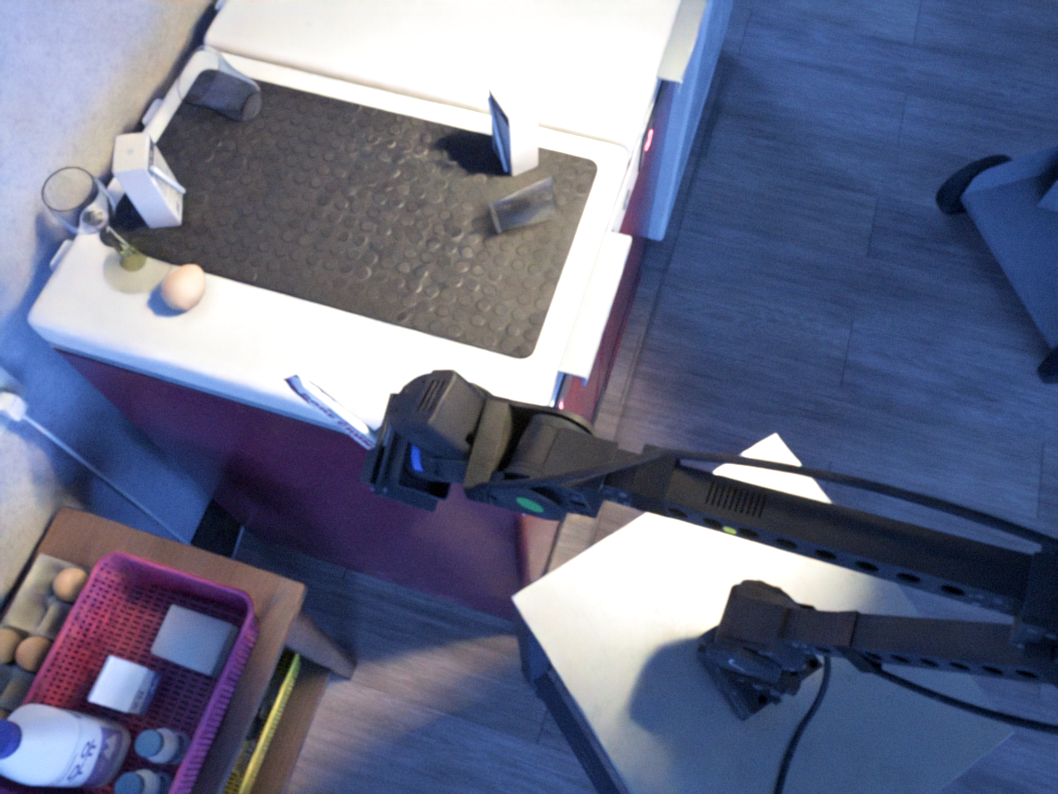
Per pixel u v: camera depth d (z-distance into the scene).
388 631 1.802
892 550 0.583
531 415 0.723
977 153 2.297
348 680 1.763
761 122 2.349
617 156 1.111
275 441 1.133
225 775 1.139
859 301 2.115
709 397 2.014
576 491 0.659
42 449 1.265
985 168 2.050
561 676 1.024
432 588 1.712
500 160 1.104
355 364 0.991
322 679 1.620
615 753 0.989
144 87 1.266
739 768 0.981
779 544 0.629
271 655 1.200
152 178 0.989
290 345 1.002
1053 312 1.951
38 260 1.156
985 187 2.087
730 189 2.258
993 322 2.086
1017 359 2.045
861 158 2.295
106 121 1.209
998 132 2.325
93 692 1.077
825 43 2.465
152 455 1.554
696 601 1.059
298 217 1.071
